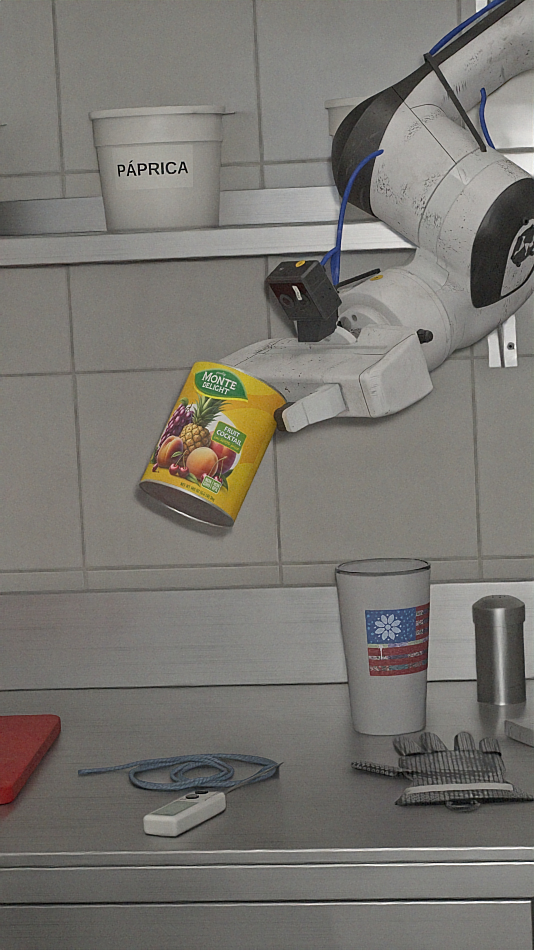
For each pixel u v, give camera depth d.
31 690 2.392
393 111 1.840
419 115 1.841
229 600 2.356
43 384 2.371
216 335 2.345
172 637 2.367
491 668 2.220
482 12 1.868
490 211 1.792
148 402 2.360
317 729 2.154
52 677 2.386
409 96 1.856
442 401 2.326
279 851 1.760
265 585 2.361
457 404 2.325
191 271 2.340
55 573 2.392
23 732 2.130
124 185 2.159
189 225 2.164
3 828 1.856
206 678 2.368
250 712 2.240
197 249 2.077
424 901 1.760
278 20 2.302
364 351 1.778
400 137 1.829
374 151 1.833
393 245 2.057
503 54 1.879
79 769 2.042
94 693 2.362
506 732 2.087
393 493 2.343
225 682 2.366
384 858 1.751
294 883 1.761
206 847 1.774
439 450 2.332
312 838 1.785
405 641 2.102
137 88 2.325
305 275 1.771
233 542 2.367
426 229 1.822
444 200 1.806
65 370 2.367
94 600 2.372
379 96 1.849
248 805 1.892
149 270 2.345
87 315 2.358
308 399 1.731
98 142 2.175
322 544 2.357
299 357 1.807
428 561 2.347
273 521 2.360
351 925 1.768
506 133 2.289
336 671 2.351
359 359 1.754
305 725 2.173
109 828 1.842
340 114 2.149
